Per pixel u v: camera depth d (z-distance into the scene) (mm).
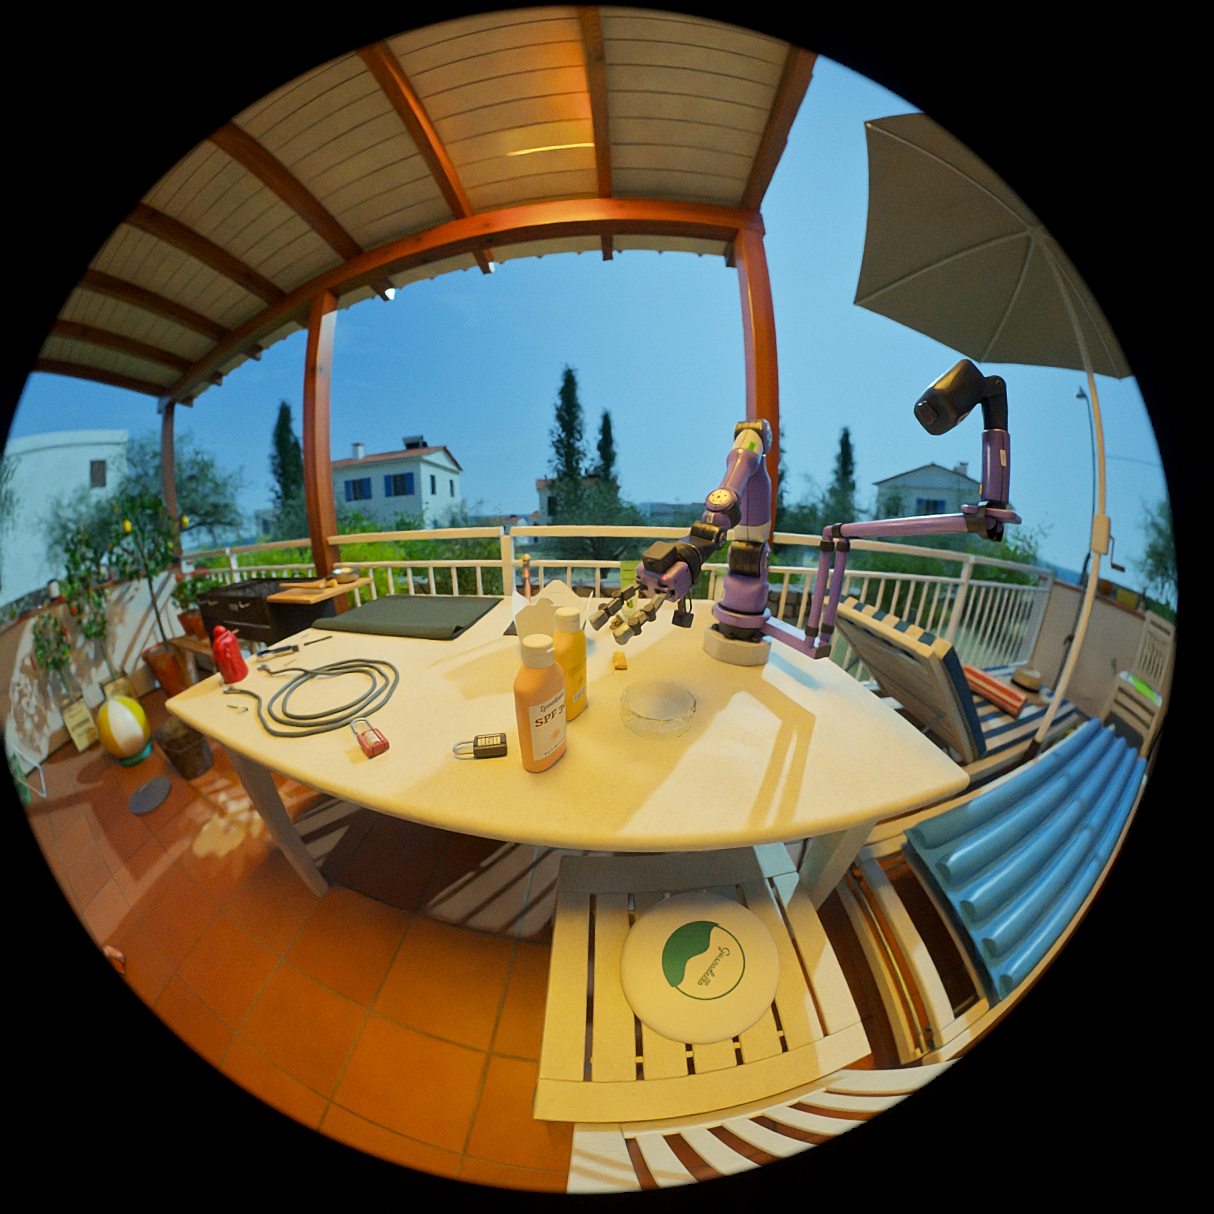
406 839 815
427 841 822
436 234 791
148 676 1152
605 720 427
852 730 354
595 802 291
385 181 524
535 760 323
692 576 382
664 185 668
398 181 545
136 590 1084
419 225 811
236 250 492
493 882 715
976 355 710
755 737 372
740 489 429
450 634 692
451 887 683
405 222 769
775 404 909
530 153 532
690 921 317
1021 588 931
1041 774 303
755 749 350
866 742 326
